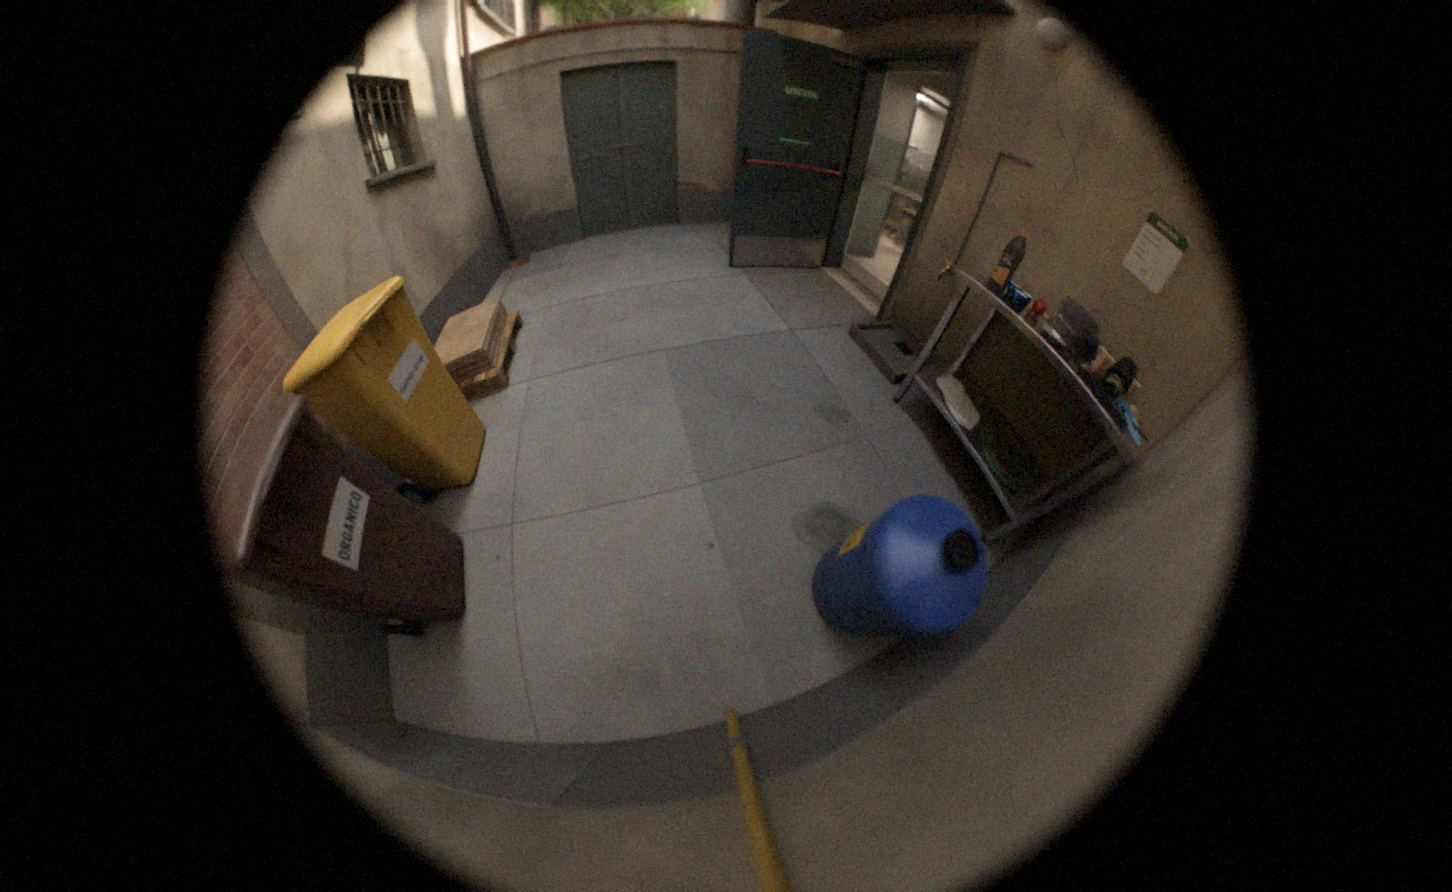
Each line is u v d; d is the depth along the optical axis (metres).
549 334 1.814
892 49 0.750
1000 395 1.252
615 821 0.202
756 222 2.163
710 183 3.013
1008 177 0.734
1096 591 0.259
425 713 0.433
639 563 0.999
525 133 1.763
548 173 2.258
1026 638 0.341
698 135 2.452
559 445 1.284
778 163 1.688
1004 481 0.960
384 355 0.574
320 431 0.313
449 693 0.536
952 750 0.196
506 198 2.259
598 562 0.985
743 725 0.605
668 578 0.975
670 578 0.975
